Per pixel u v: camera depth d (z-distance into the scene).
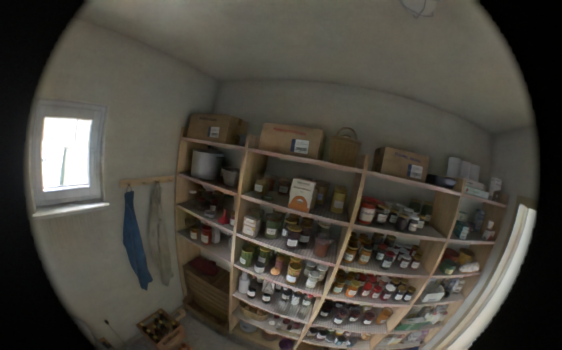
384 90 1.014
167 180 1.164
